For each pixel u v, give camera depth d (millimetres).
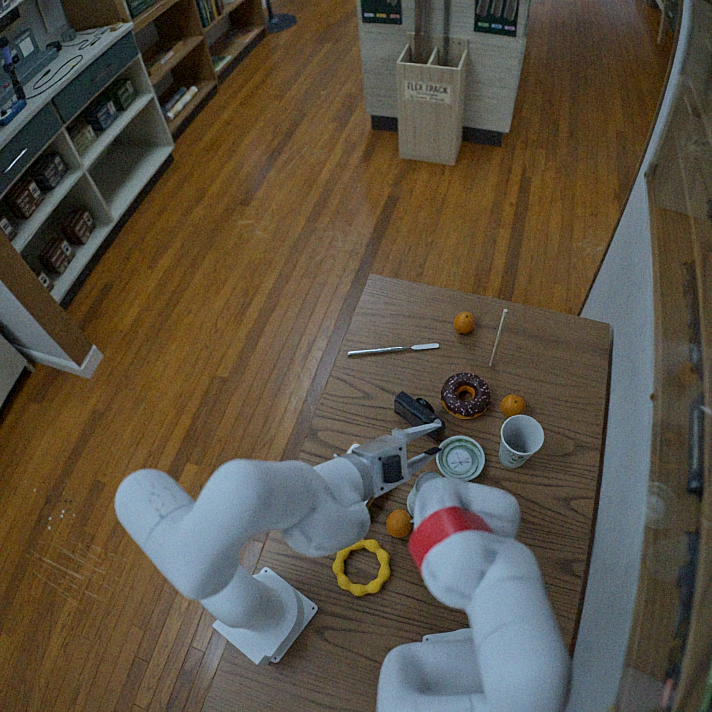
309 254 2396
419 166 2654
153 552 525
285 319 2214
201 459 1918
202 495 525
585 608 863
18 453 2004
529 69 3122
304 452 1076
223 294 2324
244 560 1709
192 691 1494
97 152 2273
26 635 1605
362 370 1163
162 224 2625
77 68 1940
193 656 1554
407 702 450
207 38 3453
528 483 993
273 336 2175
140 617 1630
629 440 884
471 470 1010
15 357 2068
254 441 1936
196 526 510
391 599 909
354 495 724
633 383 937
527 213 2408
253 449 1919
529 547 930
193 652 1560
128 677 1524
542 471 1002
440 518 527
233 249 2466
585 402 1068
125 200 2606
